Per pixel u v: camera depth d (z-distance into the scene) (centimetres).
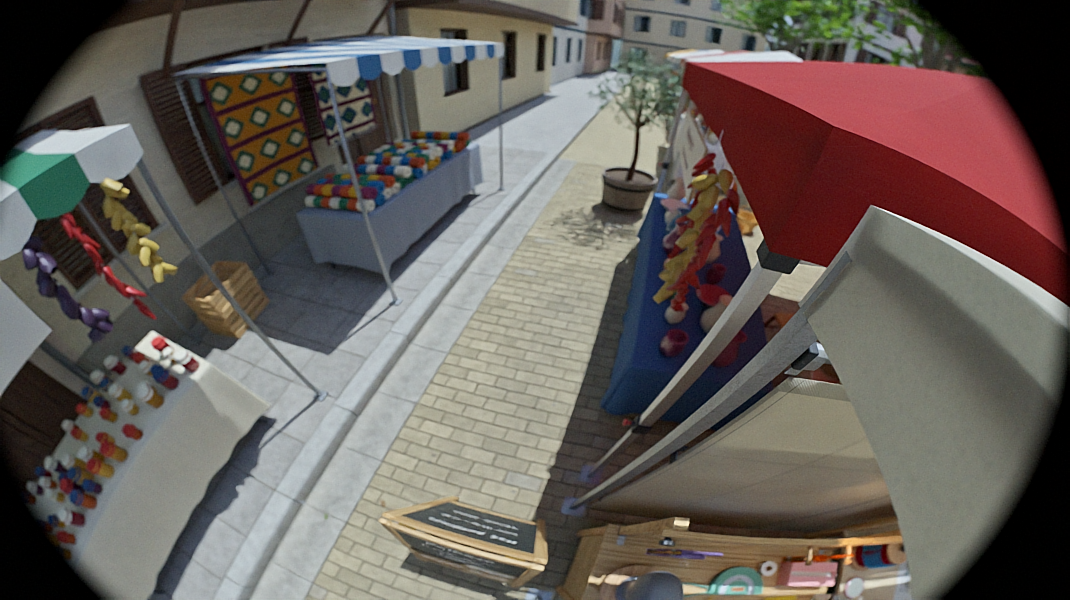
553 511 177.6
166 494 114.4
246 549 133.3
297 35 227.7
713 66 140.9
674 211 257.0
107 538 73.1
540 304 298.5
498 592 140.6
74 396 150.4
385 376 241.5
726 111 89.4
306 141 286.9
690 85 178.9
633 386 177.8
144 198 179.7
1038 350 6.6
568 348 265.1
